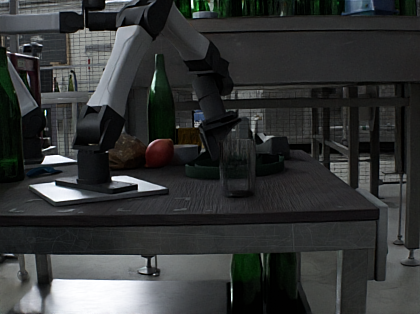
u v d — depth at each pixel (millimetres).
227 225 852
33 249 868
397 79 2268
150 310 1565
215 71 1357
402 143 2886
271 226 849
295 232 849
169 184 1141
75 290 1738
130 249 862
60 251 867
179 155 1460
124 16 1155
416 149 2474
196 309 1566
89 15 1560
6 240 869
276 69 2284
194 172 1220
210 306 1587
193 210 873
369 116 3553
